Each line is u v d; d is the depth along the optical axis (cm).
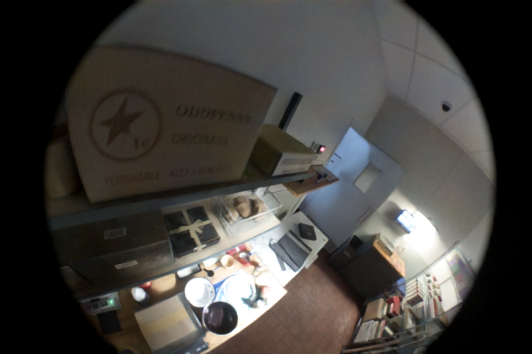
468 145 80.9
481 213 79.0
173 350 34.8
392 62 89.1
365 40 63.2
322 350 112.1
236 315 63.0
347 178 231.1
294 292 175.8
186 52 28.9
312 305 165.9
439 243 132.4
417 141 151.1
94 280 20.1
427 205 149.5
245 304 73.6
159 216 37.9
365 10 42.7
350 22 47.3
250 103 24.2
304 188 94.1
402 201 178.9
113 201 16.7
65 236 16.0
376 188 195.8
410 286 119.8
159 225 35.8
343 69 74.0
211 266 86.5
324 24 43.4
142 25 15.8
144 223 33.5
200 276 77.8
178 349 36.4
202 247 52.5
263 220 75.2
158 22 17.8
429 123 131.8
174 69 13.0
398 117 164.8
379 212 207.2
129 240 27.6
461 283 49.6
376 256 177.8
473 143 69.2
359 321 144.6
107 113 10.4
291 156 44.0
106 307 30.2
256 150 45.2
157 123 16.2
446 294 75.8
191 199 28.1
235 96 21.5
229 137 26.4
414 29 36.2
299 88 66.2
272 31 37.5
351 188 227.1
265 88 23.7
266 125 59.4
